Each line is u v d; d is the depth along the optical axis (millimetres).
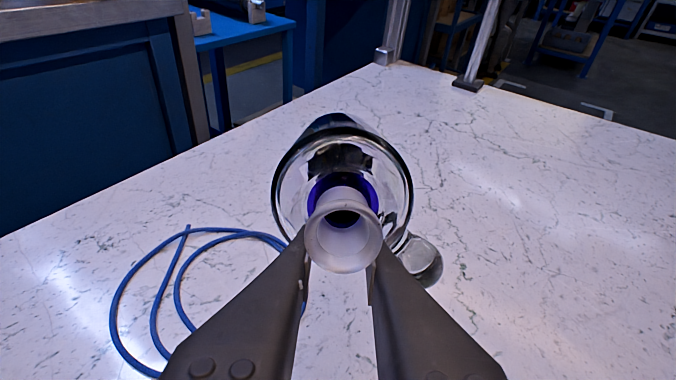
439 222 459
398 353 74
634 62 3804
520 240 446
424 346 75
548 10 3178
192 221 423
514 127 692
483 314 358
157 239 397
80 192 723
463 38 2492
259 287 92
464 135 649
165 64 741
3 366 284
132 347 303
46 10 529
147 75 735
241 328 77
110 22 603
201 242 399
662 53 4185
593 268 420
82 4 561
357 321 340
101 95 679
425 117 693
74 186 708
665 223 498
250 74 2684
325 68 1825
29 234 387
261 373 66
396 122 666
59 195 692
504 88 2910
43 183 661
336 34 1694
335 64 1778
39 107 607
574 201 520
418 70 896
